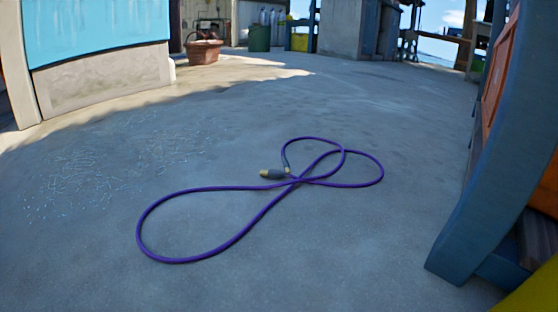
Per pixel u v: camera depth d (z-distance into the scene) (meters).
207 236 0.228
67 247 0.169
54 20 0.425
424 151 0.437
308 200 0.293
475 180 0.142
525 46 0.085
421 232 0.241
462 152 0.445
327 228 0.250
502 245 0.144
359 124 0.550
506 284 0.129
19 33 0.329
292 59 1.898
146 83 0.817
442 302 0.156
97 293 0.138
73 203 0.232
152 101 0.678
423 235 0.236
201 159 0.369
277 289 0.180
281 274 0.194
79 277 0.144
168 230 0.227
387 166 0.377
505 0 0.478
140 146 0.396
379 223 0.257
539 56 0.080
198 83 0.919
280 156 0.392
